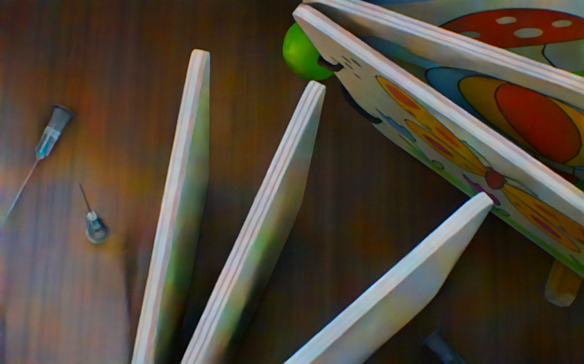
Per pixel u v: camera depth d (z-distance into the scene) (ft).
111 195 1.501
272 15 1.577
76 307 1.461
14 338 1.448
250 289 1.282
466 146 1.208
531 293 1.493
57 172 1.506
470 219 1.133
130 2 1.573
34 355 1.443
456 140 1.216
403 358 1.463
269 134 1.533
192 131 1.144
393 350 1.466
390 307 1.207
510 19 1.296
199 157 1.283
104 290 1.469
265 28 1.572
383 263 1.494
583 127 1.213
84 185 1.503
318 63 1.328
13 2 1.565
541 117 1.243
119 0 1.573
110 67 1.547
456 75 1.236
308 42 1.417
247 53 1.561
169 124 1.530
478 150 1.182
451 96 1.315
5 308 1.457
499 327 1.479
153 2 1.574
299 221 1.504
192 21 1.569
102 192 1.502
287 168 1.140
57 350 1.446
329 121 1.541
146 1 1.574
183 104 1.150
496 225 1.514
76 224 1.489
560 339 1.479
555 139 1.294
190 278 1.459
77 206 1.495
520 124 1.299
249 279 1.224
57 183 1.502
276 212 1.213
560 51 1.373
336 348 1.145
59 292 1.465
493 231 1.512
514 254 1.505
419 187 1.523
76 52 1.550
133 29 1.562
